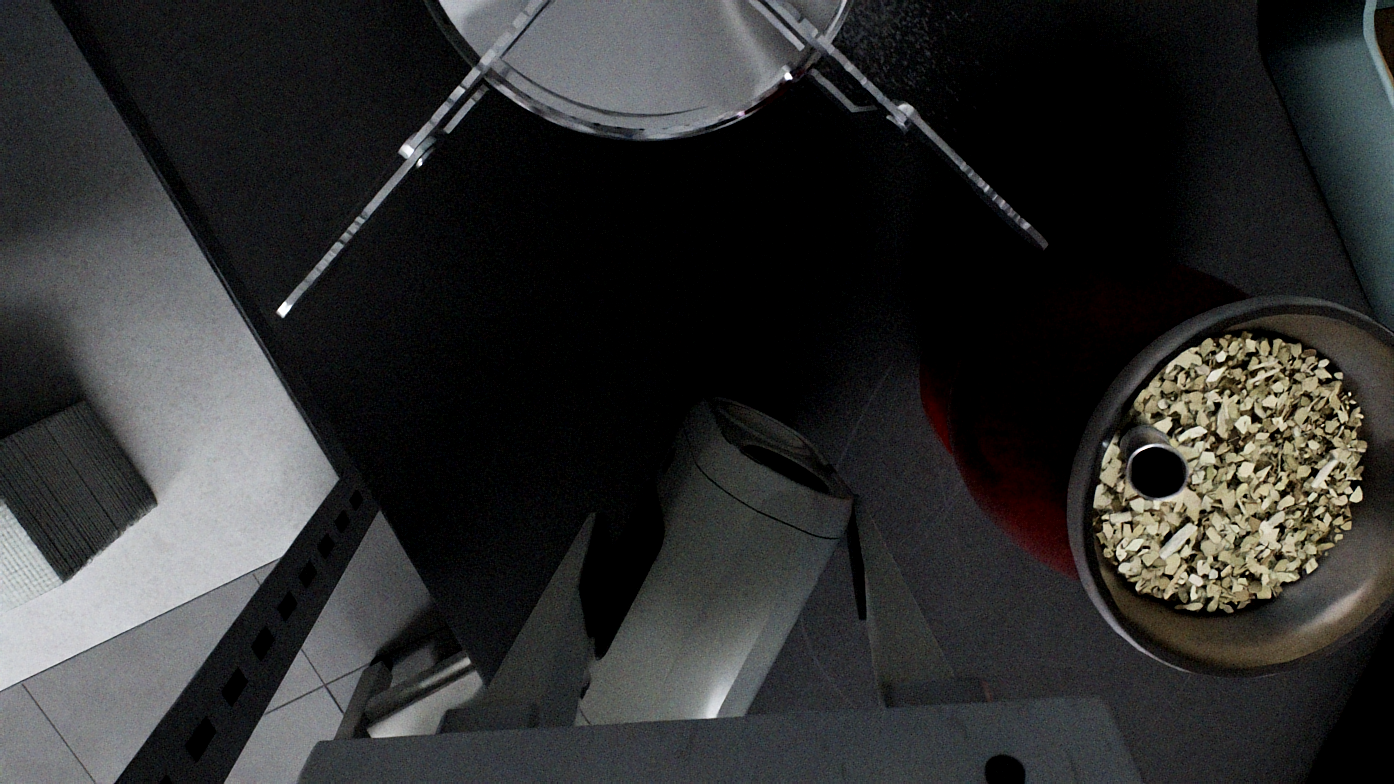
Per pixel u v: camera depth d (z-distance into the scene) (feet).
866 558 0.768
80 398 2.030
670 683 0.762
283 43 0.857
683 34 0.657
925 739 0.532
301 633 1.643
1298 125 0.972
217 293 2.026
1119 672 1.097
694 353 0.960
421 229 0.903
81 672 3.912
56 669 3.896
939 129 0.949
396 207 0.896
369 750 0.564
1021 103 0.955
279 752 4.088
